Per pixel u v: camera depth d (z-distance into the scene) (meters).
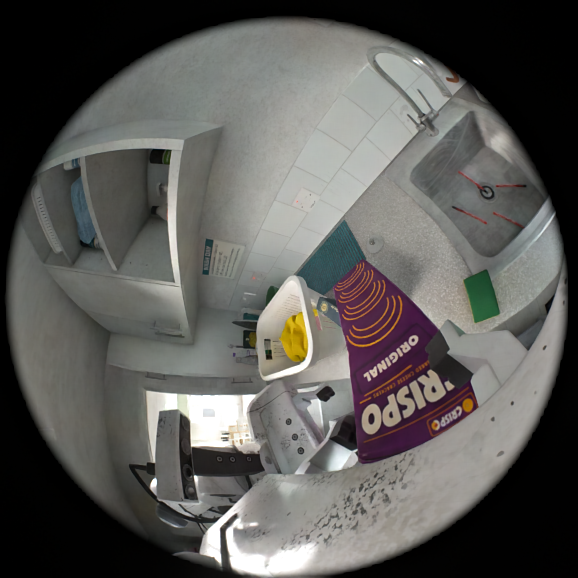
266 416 0.182
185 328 0.740
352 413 0.578
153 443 1.524
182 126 0.170
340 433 0.068
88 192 0.115
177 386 1.197
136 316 0.566
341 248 0.624
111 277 0.323
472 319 0.203
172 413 0.103
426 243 0.320
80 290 0.315
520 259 0.086
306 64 0.121
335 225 0.675
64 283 0.245
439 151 0.231
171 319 0.629
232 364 1.119
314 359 0.408
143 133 0.106
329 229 0.697
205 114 0.233
